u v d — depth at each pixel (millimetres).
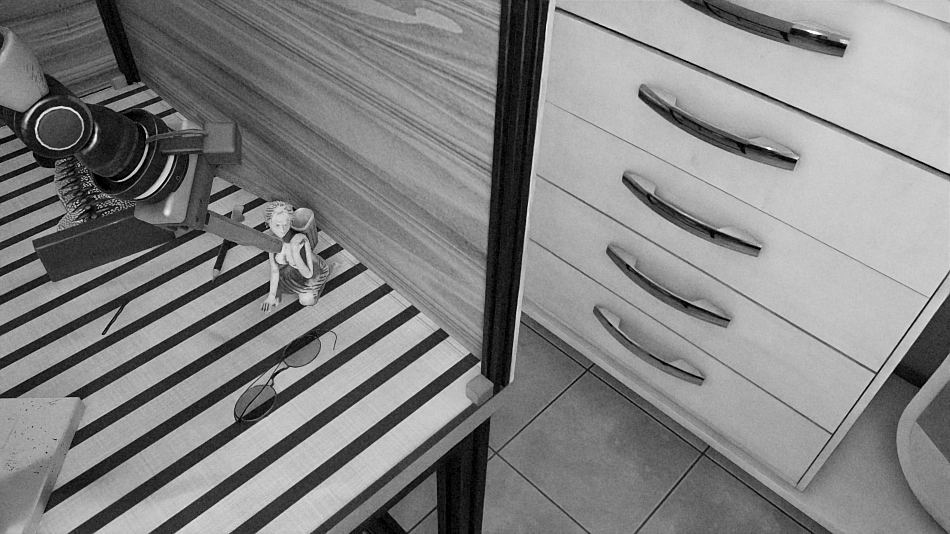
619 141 1241
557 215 1464
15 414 582
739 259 1179
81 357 650
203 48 783
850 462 1403
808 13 898
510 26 395
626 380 1547
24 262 738
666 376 1470
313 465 577
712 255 1218
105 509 543
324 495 558
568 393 1602
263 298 711
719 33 1002
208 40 762
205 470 571
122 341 665
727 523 1383
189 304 702
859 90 900
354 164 654
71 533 528
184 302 704
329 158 686
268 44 662
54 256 702
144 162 552
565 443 1506
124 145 483
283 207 640
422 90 518
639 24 1090
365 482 568
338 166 680
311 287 698
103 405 612
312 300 698
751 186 1083
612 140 1252
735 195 1113
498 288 539
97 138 464
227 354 658
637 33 1101
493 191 482
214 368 646
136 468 569
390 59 528
